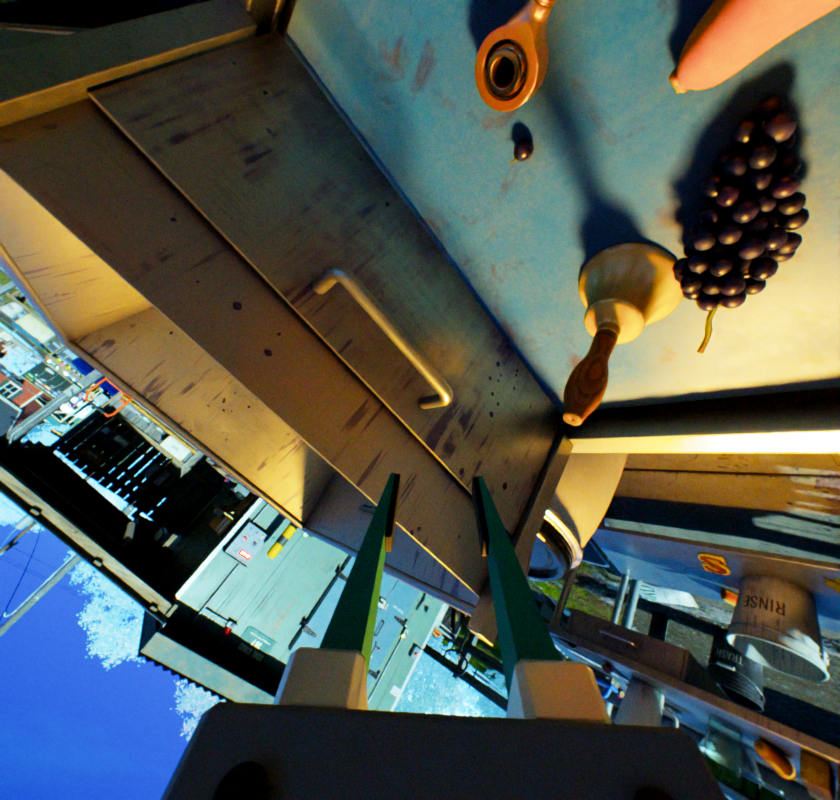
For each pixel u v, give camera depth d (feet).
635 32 0.719
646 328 1.140
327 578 17.073
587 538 2.690
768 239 0.736
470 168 1.075
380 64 1.002
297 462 3.043
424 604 19.834
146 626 13.005
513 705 0.235
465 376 1.298
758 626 4.707
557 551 2.411
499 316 1.419
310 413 0.990
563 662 0.235
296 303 0.981
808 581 4.716
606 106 0.819
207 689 12.526
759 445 1.102
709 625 8.999
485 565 1.271
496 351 1.409
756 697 7.811
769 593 4.901
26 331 22.012
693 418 1.243
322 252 1.044
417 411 1.160
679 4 0.667
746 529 5.950
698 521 6.435
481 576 1.254
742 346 1.030
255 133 0.978
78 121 0.785
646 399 1.333
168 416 2.686
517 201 1.071
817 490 4.756
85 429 19.247
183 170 0.866
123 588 11.976
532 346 1.440
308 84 1.090
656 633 9.745
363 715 0.168
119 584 12.087
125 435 20.151
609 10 0.716
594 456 2.586
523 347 1.469
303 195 1.034
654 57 0.729
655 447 1.331
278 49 1.049
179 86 0.885
